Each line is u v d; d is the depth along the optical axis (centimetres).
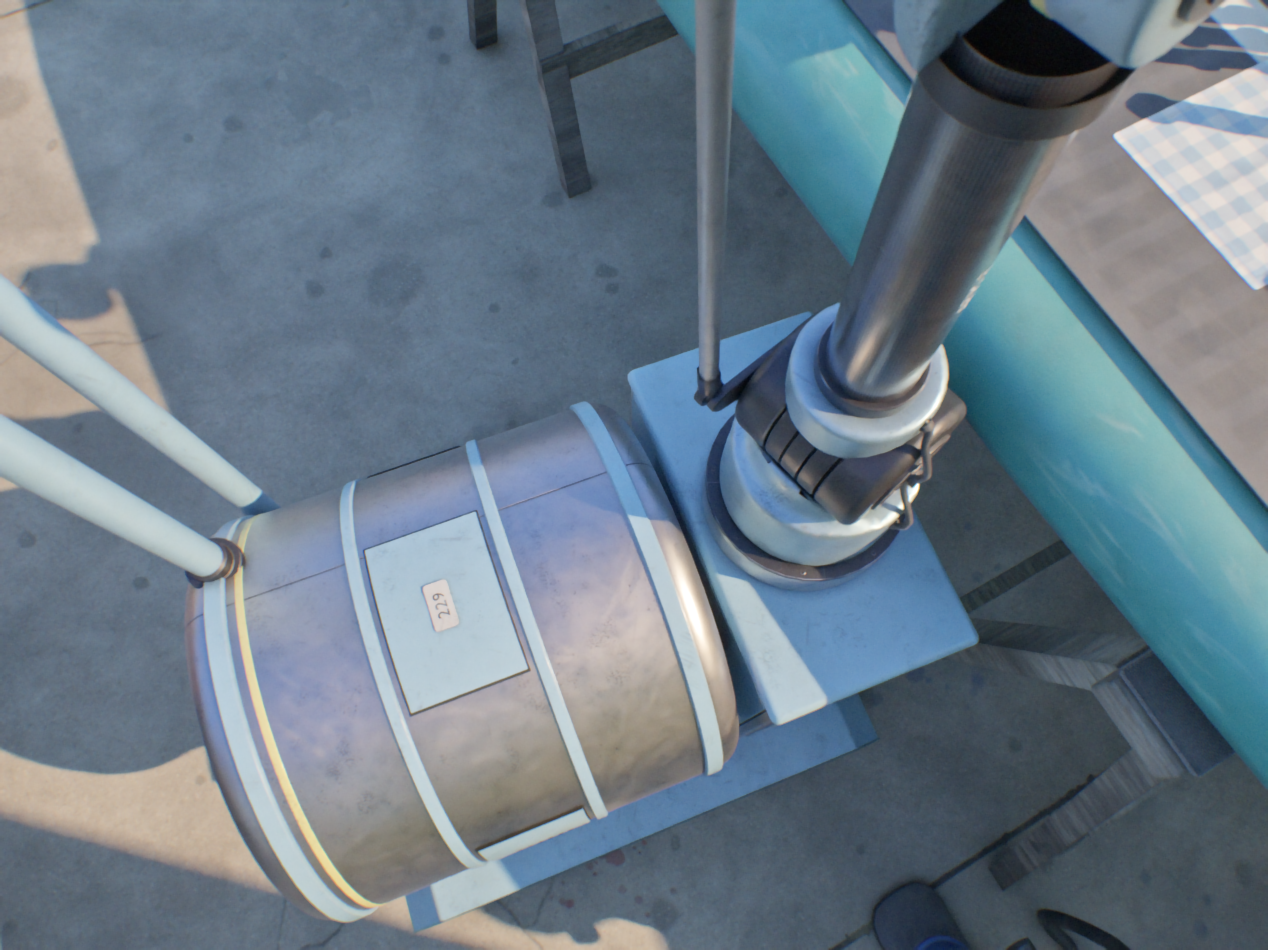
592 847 119.6
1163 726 71.9
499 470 85.2
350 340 163.5
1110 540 67.1
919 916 129.8
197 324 164.1
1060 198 71.2
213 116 181.0
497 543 79.1
